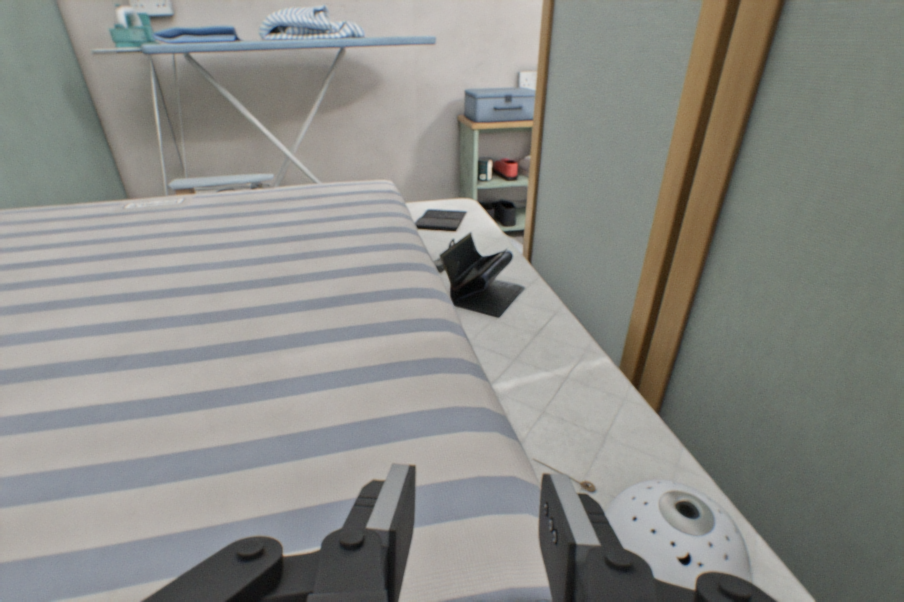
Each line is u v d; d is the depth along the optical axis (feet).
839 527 1.416
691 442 1.876
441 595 0.843
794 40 1.229
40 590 0.859
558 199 2.695
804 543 1.531
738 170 1.447
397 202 2.881
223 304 1.797
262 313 1.731
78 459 1.134
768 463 1.584
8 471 1.105
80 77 6.166
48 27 5.583
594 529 0.354
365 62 6.814
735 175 1.460
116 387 1.372
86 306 1.808
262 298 1.832
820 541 1.480
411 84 7.083
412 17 6.628
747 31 1.302
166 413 1.272
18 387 1.381
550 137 2.702
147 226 2.599
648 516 1.068
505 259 2.365
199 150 7.002
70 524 0.978
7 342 1.597
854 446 1.325
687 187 1.632
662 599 0.279
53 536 0.955
